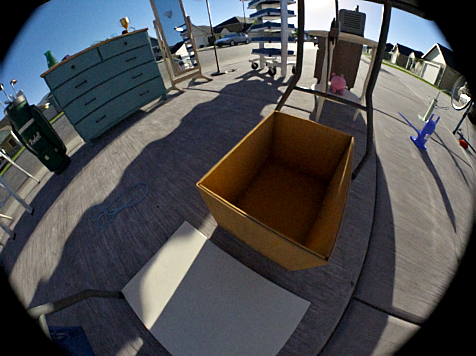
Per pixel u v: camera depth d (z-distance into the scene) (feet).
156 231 1.650
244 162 1.500
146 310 0.932
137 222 1.753
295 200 1.704
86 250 1.424
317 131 1.437
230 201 1.656
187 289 1.112
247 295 1.037
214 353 0.653
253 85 4.900
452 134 1.881
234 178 1.459
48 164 2.431
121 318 0.858
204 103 4.179
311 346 0.602
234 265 1.255
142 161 2.665
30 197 2.449
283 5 3.347
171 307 0.978
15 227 1.529
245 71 6.795
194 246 1.429
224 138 2.791
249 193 1.872
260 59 6.583
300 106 3.425
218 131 2.987
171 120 3.708
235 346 0.698
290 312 0.860
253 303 0.977
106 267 1.284
